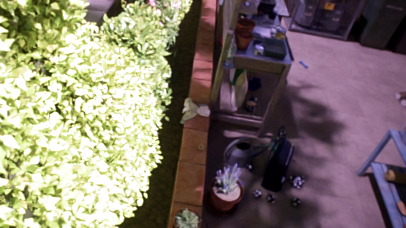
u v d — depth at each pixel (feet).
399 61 14.584
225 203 7.660
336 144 10.140
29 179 2.596
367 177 9.157
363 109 11.587
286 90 12.189
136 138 6.361
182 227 5.619
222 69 8.236
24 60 3.496
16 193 2.581
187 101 8.716
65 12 3.099
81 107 4.229
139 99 4.923
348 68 13.712
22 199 2.797
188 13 16.807
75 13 4.234
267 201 8.439
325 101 11.815
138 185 6.860
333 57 14.344
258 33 9.532
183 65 13.065
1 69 2.423
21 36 3.272
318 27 15.524
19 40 3.174
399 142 7.676
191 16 16.551
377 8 14.036
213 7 13.563
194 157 7.300
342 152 9.884
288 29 15.983
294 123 10.801
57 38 3.500
